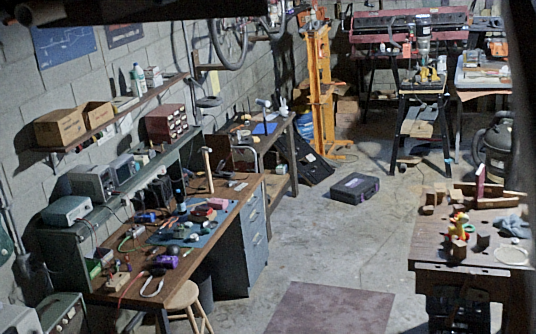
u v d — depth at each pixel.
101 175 3.034
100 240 3.442
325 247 4.538
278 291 4.082
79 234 2.847
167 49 4.092
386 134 6.562
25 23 1.163
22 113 2.814
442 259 2.685
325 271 4.241
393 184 5.401
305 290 4.052
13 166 2.771
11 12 1.311
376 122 6.950
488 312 3.131
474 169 5.499
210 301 3.917
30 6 1.136
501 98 6.734
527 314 2.706
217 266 4.026
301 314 3.818
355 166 5.863
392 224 4.743
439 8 6.480
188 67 4.397
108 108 3.137
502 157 4.638
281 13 5.374
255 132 4.758
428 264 2.662
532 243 0.308
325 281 4.128
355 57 6.863
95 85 3.340
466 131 6.379
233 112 5.238
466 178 5.347
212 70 4.427
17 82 2.775
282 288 4.109
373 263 4.266
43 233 2.894
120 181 3.254
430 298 3.199
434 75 5.276
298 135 5.874
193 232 3.424
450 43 6.876
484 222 2.933
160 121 3.744
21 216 2.833
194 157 4.208
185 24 4.335
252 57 5.624
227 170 4.137
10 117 2.742
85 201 2.957
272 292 4.079
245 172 4.424
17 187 2.800
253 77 5.675
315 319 3.756
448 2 6.663
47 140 2.841
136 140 3.765
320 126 5.990
